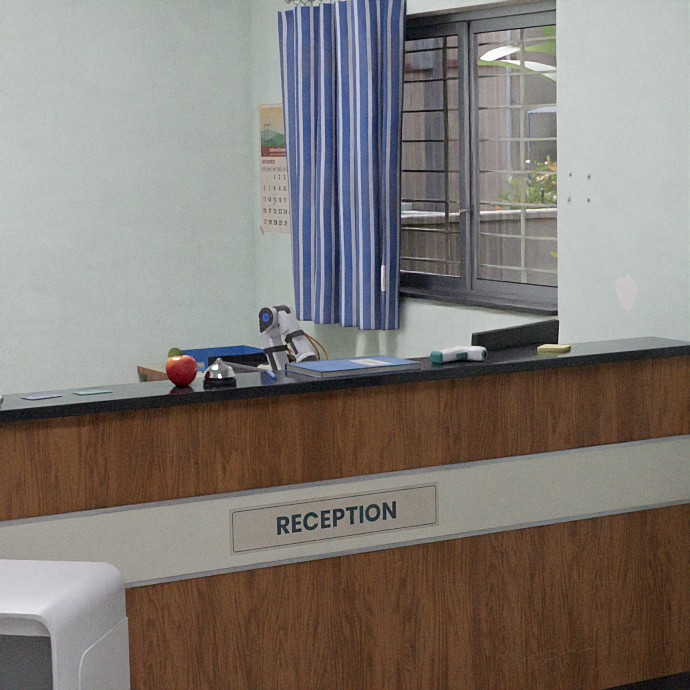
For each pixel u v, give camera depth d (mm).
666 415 5066
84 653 3170
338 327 6997
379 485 4602
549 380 4849
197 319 7494
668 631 5143
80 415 4177
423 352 6448
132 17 7226
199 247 7468
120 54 7215
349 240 6580
